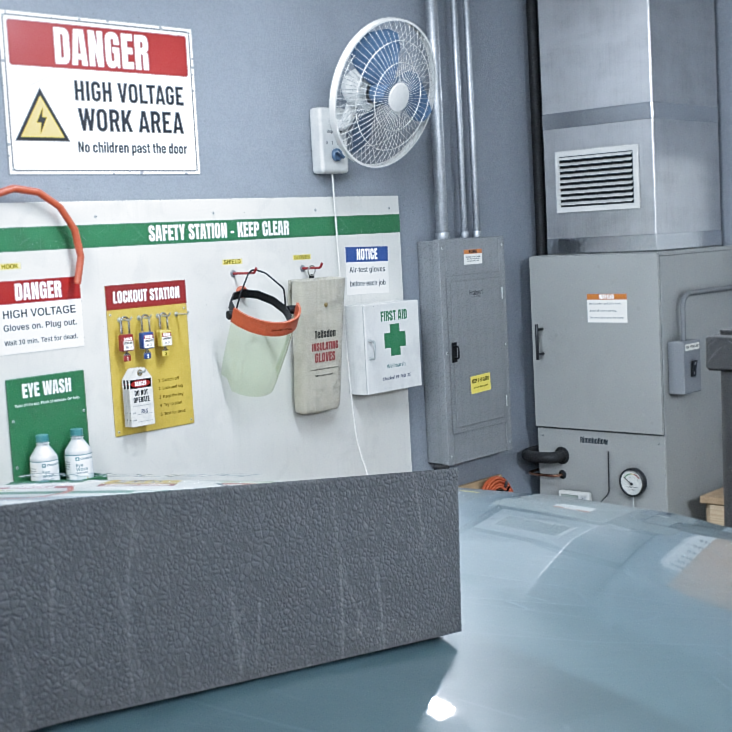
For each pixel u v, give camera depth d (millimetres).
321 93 3887
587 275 4445
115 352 3321
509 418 4494
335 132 3612
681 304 4319
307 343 3742
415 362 4099
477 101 4464
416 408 4266
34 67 3134
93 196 3280
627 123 4345
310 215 3843
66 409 3210
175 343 3468
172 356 3462
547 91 4549
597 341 4448
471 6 4424
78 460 3162
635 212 4363
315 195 3881
